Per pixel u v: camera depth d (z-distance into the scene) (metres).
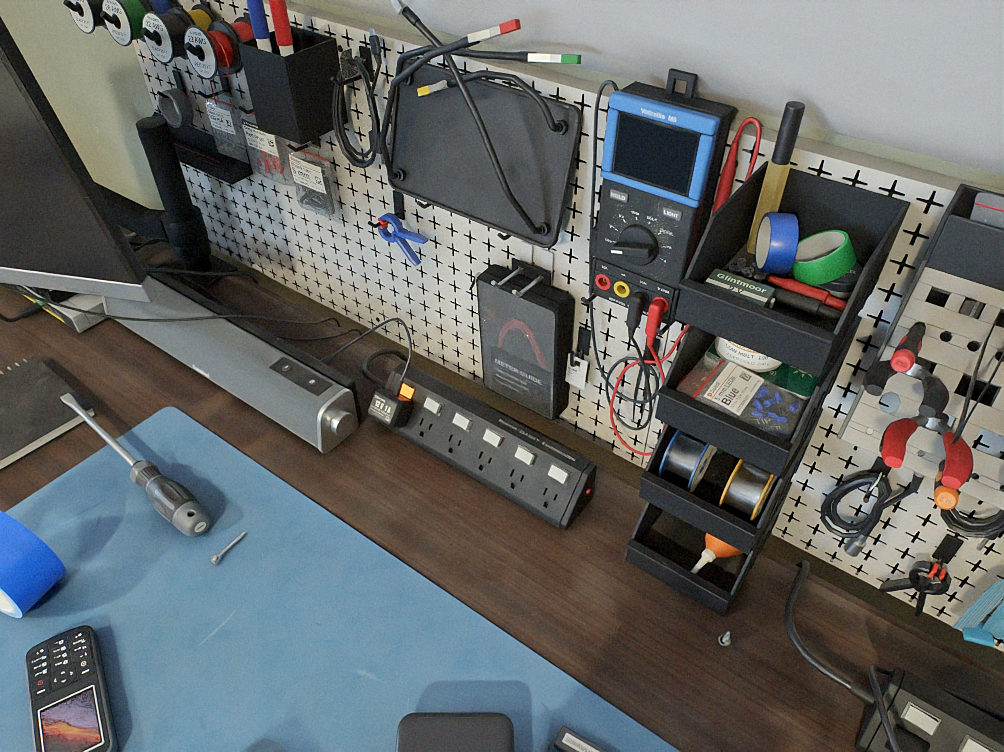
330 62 0.762
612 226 0.627
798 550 0.795
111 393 0.906
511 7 0.580
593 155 0.632
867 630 0.678
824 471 0.687
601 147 0.638
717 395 0.565
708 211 0.599
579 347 0.789
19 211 0.644
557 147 0.651
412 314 0.982
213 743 0.600
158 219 1.036
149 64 0.992
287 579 0.712
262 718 0.615
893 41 0.404
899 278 0.547
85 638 0.649
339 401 0.809
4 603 0.680
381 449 0.840
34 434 0.836
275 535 0.750
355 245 0.937
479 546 0.744
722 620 0.685
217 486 0.797
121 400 0.897
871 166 0.519
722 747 0.601
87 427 0.863
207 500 0.782
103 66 1.110
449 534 0.754
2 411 0.862
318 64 0.751
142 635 0.669
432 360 1.016
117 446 0.809
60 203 0.625
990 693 0.636
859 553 0.683
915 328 0.474
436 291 0.889
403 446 0.844
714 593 0.667
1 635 0.668
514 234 0.703
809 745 0.603
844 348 0.557
